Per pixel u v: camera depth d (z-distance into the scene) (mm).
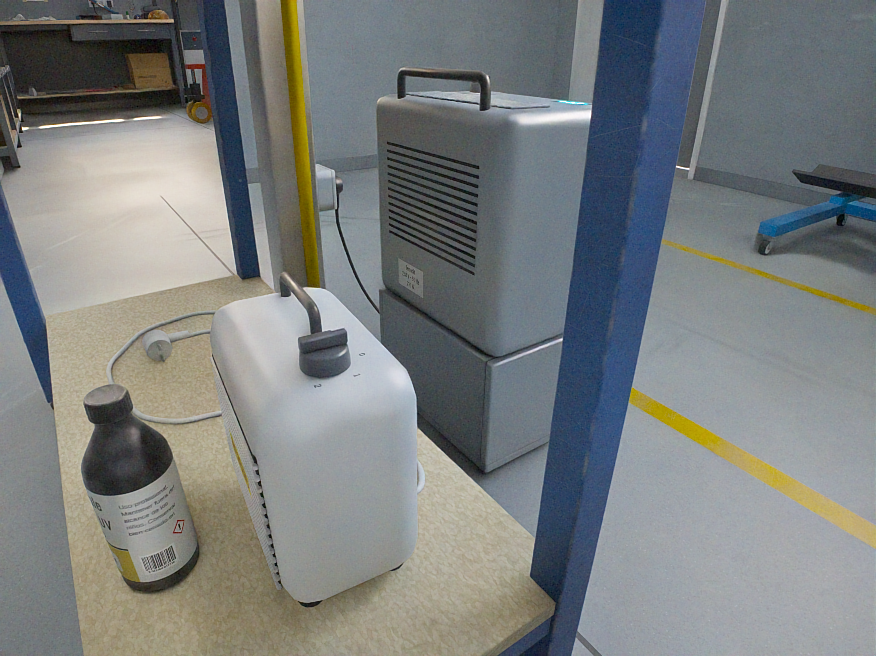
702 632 638
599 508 444
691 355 1232
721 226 2147
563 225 743
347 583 456
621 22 286
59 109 5892
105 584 484
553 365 856
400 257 910
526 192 680
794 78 2388
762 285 1608
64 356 843
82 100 5992
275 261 1150
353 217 2171
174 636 443
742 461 912
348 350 404
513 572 508
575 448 406
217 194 2490
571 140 690
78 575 491
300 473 383
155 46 6200
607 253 335
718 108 2711
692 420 1015
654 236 337
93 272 1633
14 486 832
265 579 496
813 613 656
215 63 944
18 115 4371
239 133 1014
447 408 909
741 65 2562
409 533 473
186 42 5810
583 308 364
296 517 401
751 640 627
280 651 435
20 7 5350
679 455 926
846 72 2215
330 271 1656
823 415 1029
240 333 458
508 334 764
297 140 979
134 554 451
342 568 443
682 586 696
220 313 496
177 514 467
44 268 1661
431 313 875
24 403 1029
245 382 403
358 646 441
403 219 871
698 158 2870
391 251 931
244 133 2582
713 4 2778
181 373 806
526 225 702
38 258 1739
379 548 456
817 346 1276
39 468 870
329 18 2597
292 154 1033
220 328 479
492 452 851
